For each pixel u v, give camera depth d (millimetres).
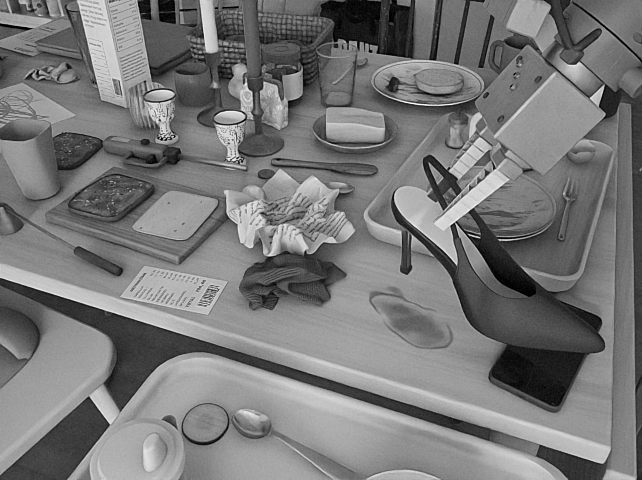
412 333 656
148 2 3012
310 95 1144
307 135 1017
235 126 881
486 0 514
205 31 972
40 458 1369
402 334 655
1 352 1015
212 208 819
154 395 630
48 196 864
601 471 583
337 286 717
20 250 774
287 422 606
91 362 1000
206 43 985
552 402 572
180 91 1088
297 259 715
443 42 2936
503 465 565
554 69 468
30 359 1005
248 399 629
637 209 2139
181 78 1072
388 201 839
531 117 480
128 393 1512
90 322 1709
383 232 765
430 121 1056
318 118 1025
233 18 1305
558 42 491
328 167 922
